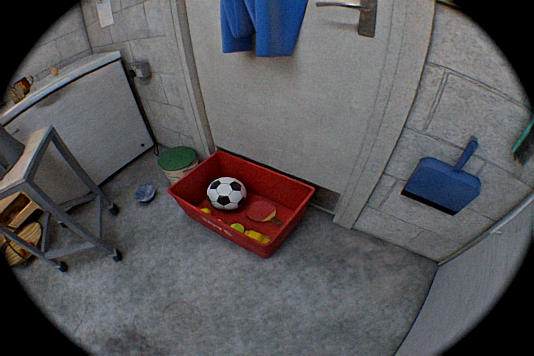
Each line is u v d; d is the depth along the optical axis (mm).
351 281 882
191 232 1097
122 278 890
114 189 1314
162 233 1090
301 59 640
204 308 813
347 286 867
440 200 632
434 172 566
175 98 1098
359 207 924
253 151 1125
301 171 1039
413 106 526
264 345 687
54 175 982
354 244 1018
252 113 938
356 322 735
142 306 795
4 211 990
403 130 597
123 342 638
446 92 437
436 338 425
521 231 364
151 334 695
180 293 860
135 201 1243
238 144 1149
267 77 761
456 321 407
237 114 991
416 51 400
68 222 651
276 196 1168
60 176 1021
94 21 939
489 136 426
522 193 425
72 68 881
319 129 814
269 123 929
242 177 1219
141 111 1425
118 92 1125
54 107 826
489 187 510
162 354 625
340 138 791
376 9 396
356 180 834
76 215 1156
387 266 915
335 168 910
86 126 1054
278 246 1021
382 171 730
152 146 1617
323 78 653
